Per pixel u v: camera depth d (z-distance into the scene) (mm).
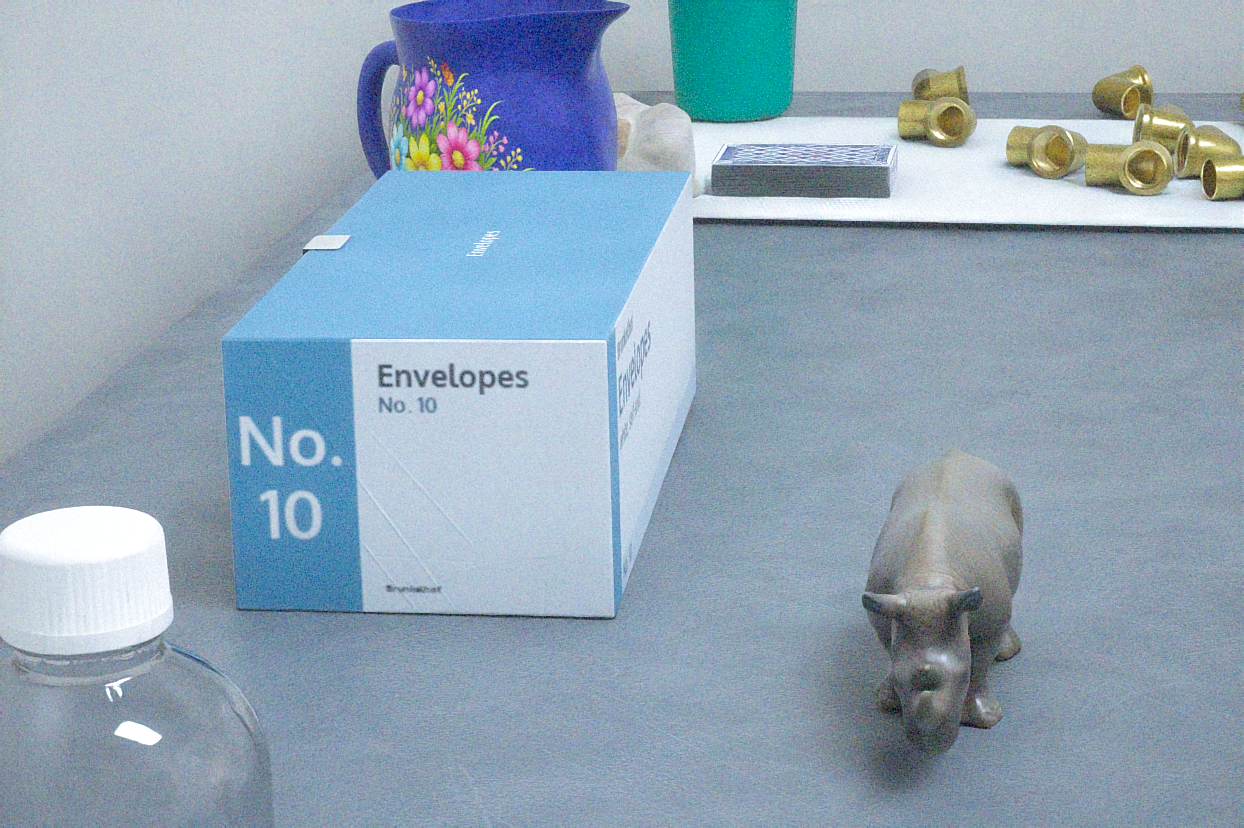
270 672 795
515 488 821
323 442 824
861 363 1107
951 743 705
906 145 1512
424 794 712
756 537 900
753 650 802
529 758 732
